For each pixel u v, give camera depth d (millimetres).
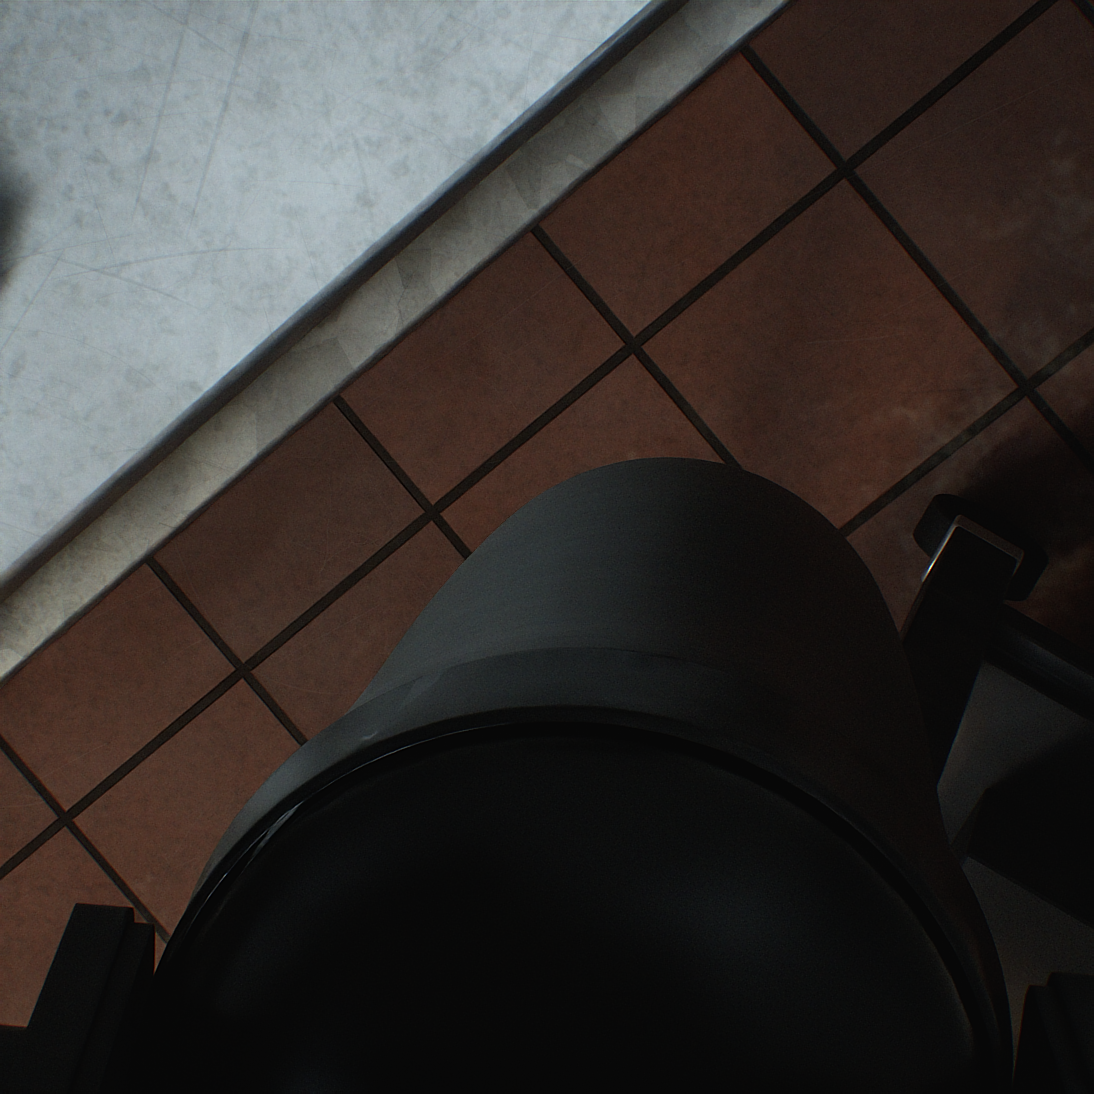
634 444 1683
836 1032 247
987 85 1594
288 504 1738
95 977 257
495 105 736
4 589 808
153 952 274
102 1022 252
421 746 261
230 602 1760
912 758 318
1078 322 1612
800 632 324
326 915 250
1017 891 1355
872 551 1666
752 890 247
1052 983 273
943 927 254
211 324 766
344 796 254
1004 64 1590
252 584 1755
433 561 1726
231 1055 253
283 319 761
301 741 1770
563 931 246
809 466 1663
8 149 768
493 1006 246
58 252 771
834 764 263
